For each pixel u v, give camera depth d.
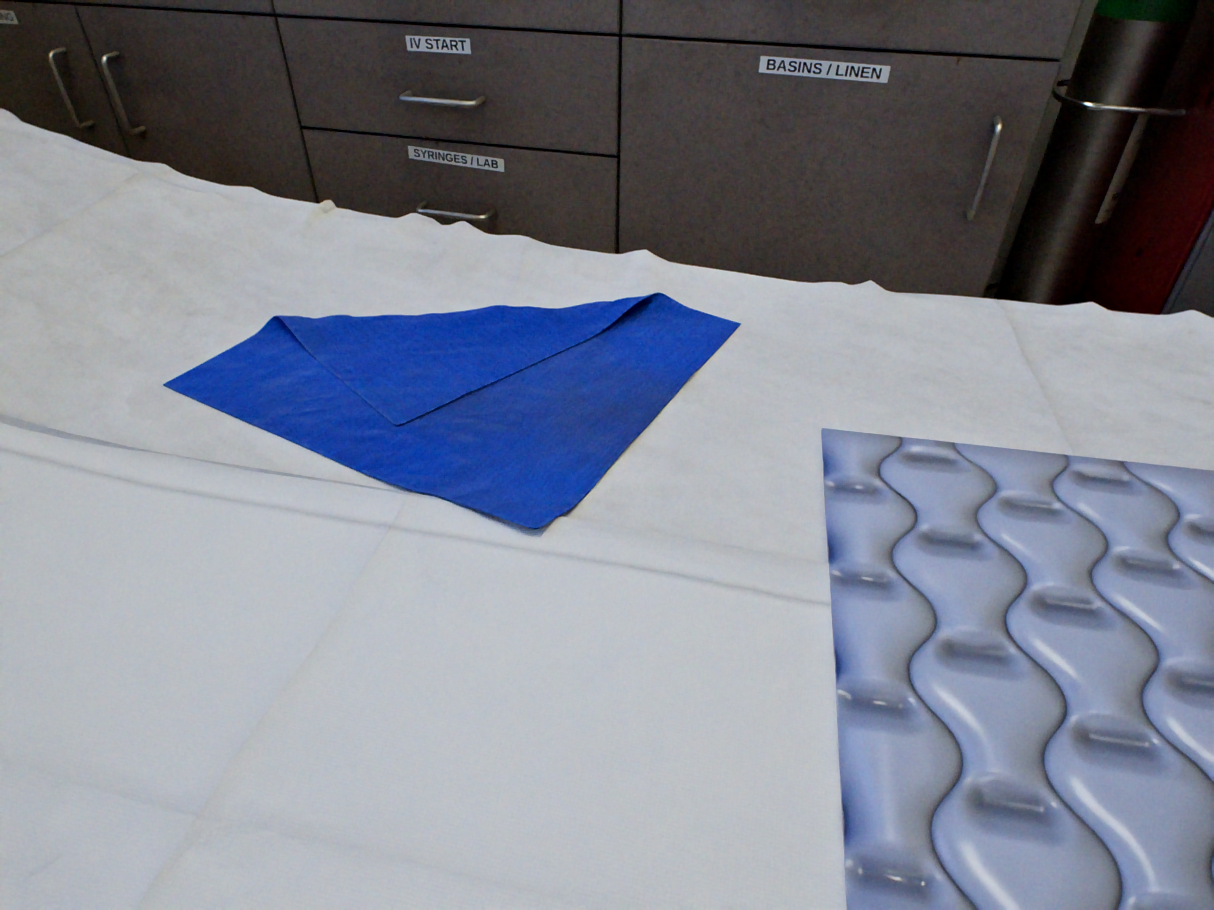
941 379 0.422
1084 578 0.302
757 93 0.897
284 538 0.321
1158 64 0.994
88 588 0.298
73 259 0.491
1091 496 0.342
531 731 0.251
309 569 0.307
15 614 0.287
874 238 0.958
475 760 0.244
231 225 0.559
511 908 0.210
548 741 0.249
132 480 0.347
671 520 0.336
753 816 0.231
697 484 0.355
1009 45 0.804
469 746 0.247
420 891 0.213
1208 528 0.327
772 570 0.308
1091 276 1.223
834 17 0.832
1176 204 0.975
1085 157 1.074
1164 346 0.445
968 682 0.265
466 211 1.094
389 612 0.290
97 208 0.535
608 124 0.966
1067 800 0.233
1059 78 1.327
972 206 0.877
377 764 0.243
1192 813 0.230
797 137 0.914
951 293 0.972
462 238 0.550
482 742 0.248
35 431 0.369
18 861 0.218
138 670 0.270
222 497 0.340
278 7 0.995
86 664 0.271
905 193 0.917
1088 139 1.062
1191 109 0.982
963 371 0.428
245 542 0.319
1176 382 0.419
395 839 0.225
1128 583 0.300
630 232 1.044
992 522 0.326
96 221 0.525
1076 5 0.769
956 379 0.422
